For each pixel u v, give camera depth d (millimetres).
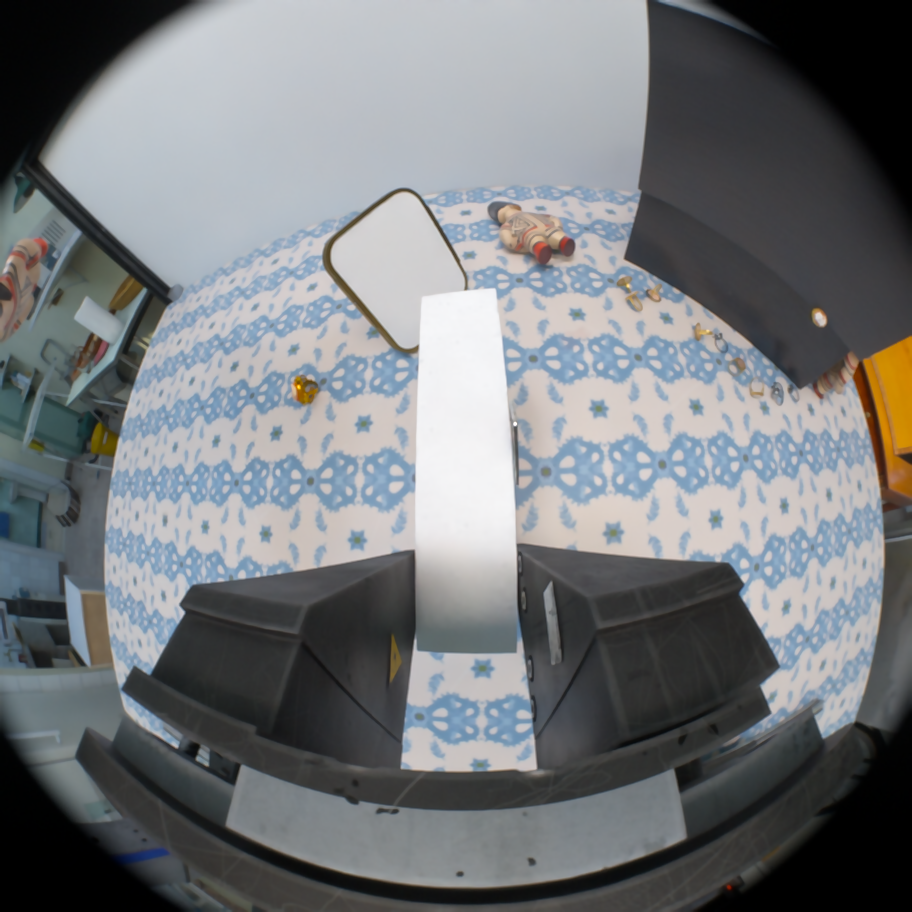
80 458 1841
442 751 202
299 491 290
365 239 216
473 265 331
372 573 66
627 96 175
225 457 321
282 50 104
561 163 322
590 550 233
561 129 262
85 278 636
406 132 282
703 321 265
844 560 152
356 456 289
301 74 154
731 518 212
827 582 155
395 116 253
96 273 659
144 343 1197
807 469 198
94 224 204
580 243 319
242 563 281
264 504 294
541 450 262
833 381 173
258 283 409
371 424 295
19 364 721
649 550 223
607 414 259
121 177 164
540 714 57
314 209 400
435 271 277
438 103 236
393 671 68
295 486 293
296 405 319
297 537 278
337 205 401
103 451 1441
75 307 740
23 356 700
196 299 456
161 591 293
